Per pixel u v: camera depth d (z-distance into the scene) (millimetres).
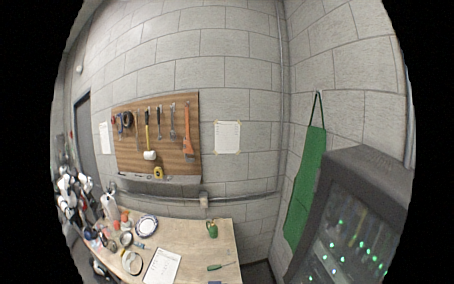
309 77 632
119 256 362
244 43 768
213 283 426
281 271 875
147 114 693
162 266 480
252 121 888
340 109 409
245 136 901
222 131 868
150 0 528
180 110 775
